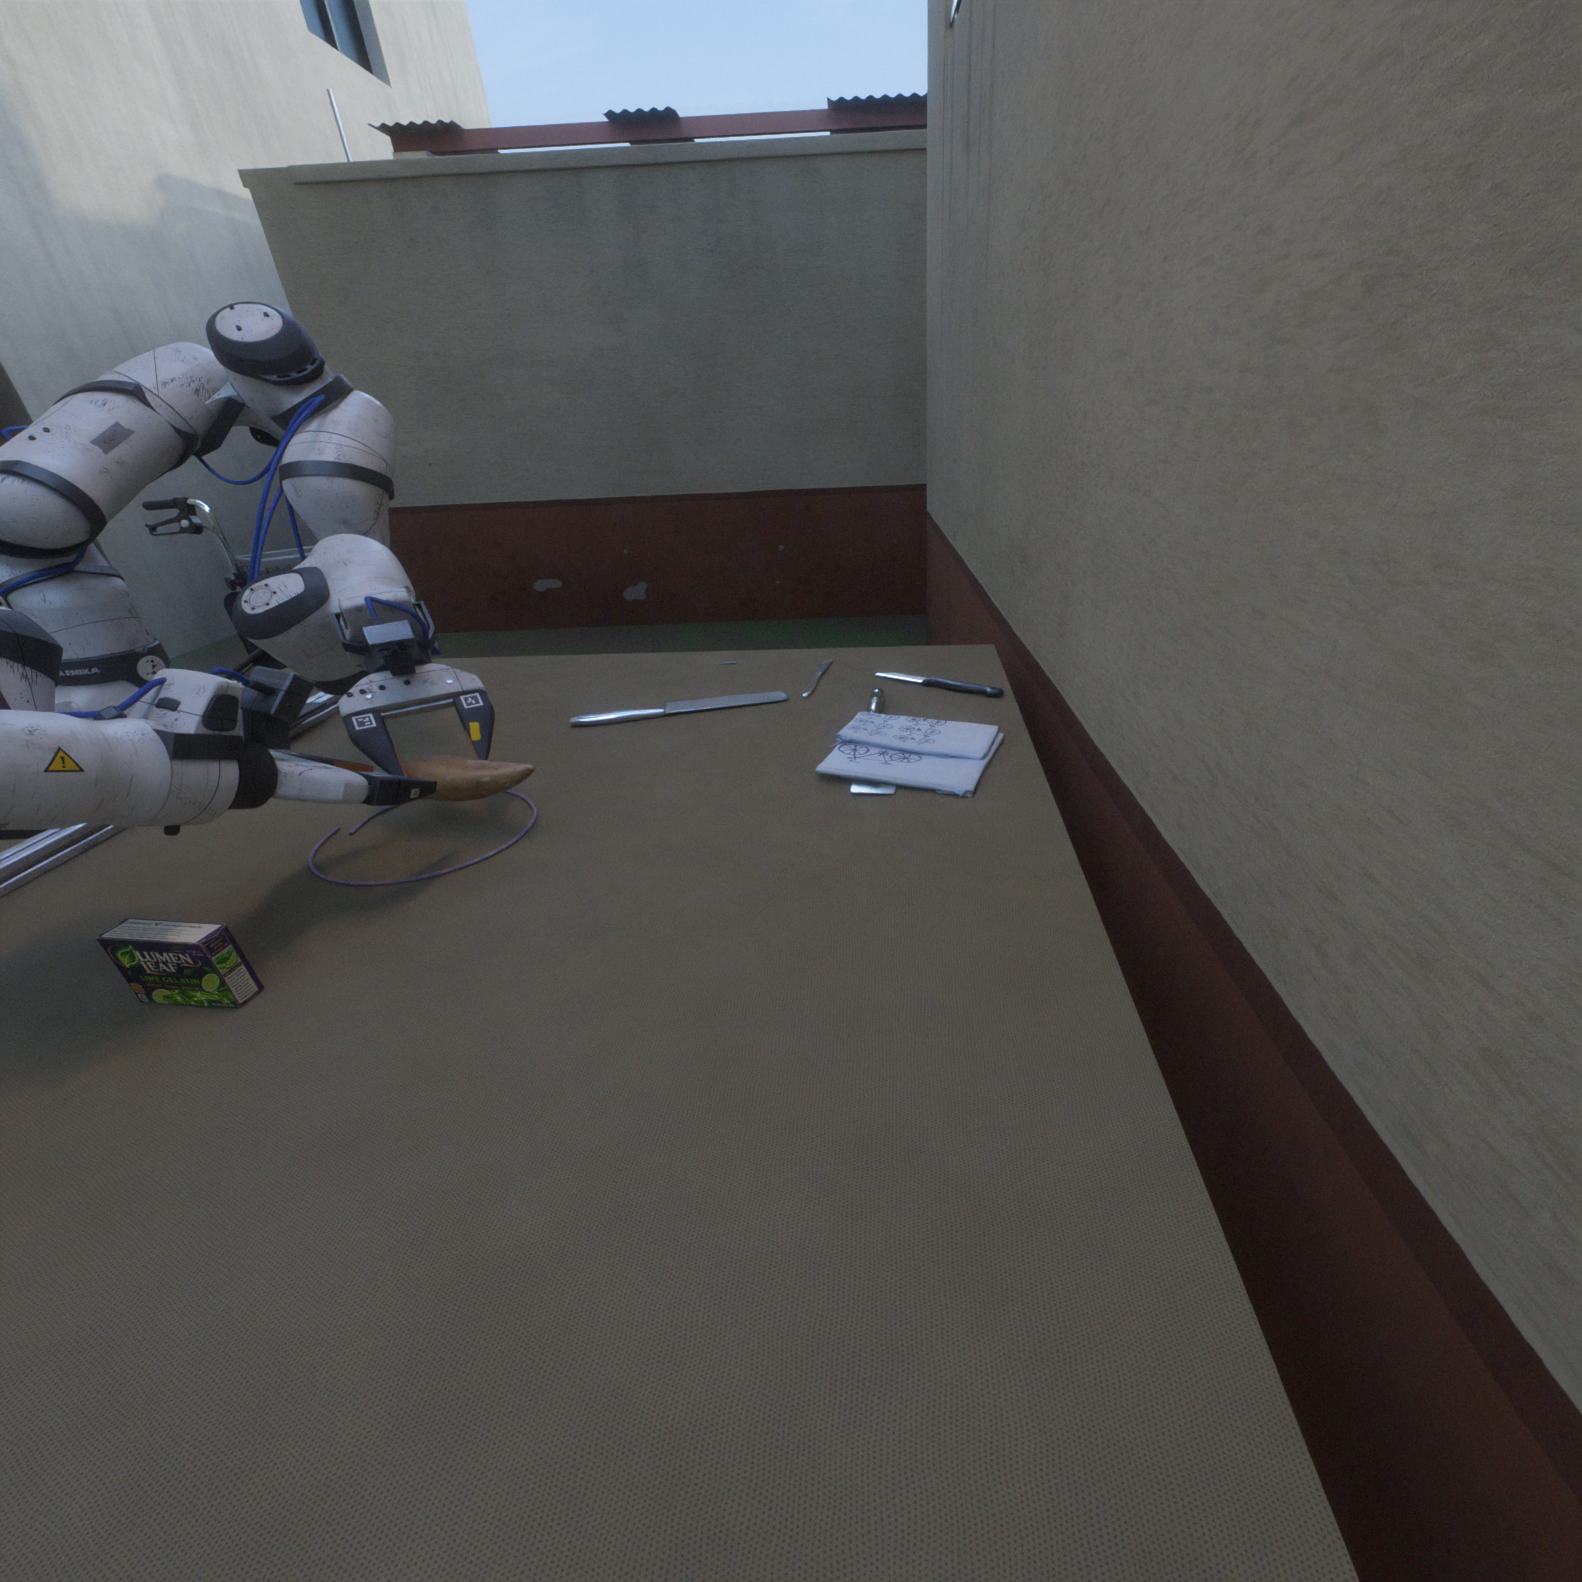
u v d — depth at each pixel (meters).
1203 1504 0.328
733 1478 0.342
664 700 1.267
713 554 4.380
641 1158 0.490
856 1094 0.528
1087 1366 0.376
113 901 0.788
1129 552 0.827
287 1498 0.343
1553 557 0.323
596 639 4.338
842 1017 0.595
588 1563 0.319
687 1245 0.438
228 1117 0.533
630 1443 0.355
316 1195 0.476
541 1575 0.317
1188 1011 0.726
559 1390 0.376
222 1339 0.403
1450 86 0.366
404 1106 0.535
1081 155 0.930
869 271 3.701
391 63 6.758
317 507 0.987
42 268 3.749
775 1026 0.589
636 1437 0.357
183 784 0.589
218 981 0.617
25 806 0.513
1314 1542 0.316
